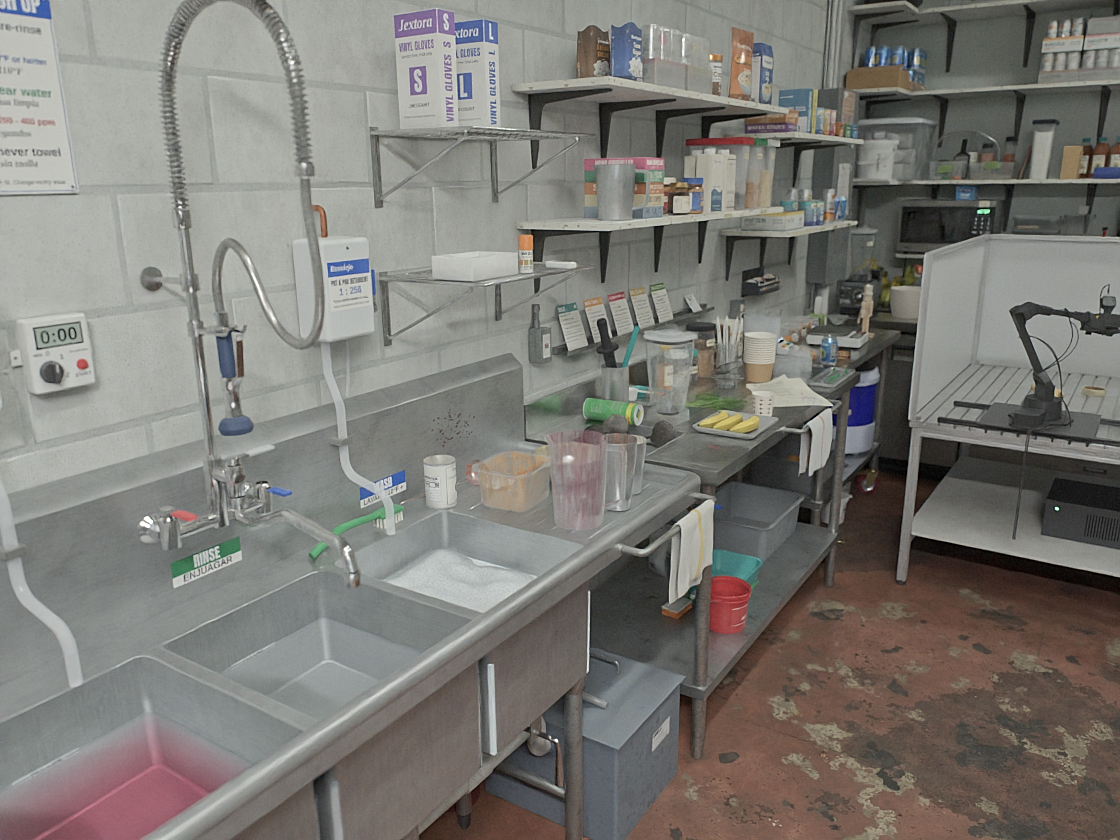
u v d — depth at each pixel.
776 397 2.994
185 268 1.472
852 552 3.917
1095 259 4.015
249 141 1.680
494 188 2.325
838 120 4.420
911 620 3.312
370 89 1.922
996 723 2.684
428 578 1.931
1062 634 3.198
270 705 1.308
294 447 1.802
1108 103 4.690
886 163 4.704
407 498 2.122
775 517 3.602
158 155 1.530
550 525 1.983
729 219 3.701
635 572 3.192
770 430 2.610
